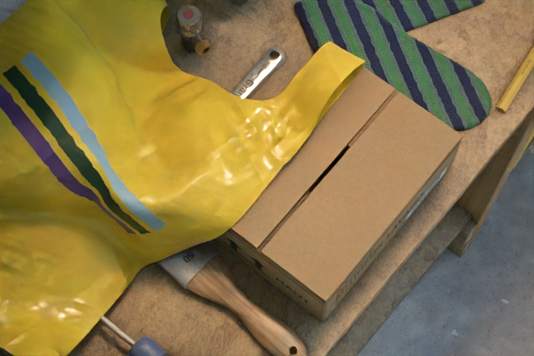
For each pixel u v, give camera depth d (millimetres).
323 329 1065
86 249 1048
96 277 1053
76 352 1057
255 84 1159
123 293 1080
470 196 1700
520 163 2001
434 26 1196
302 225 1027
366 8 1198
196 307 1074
